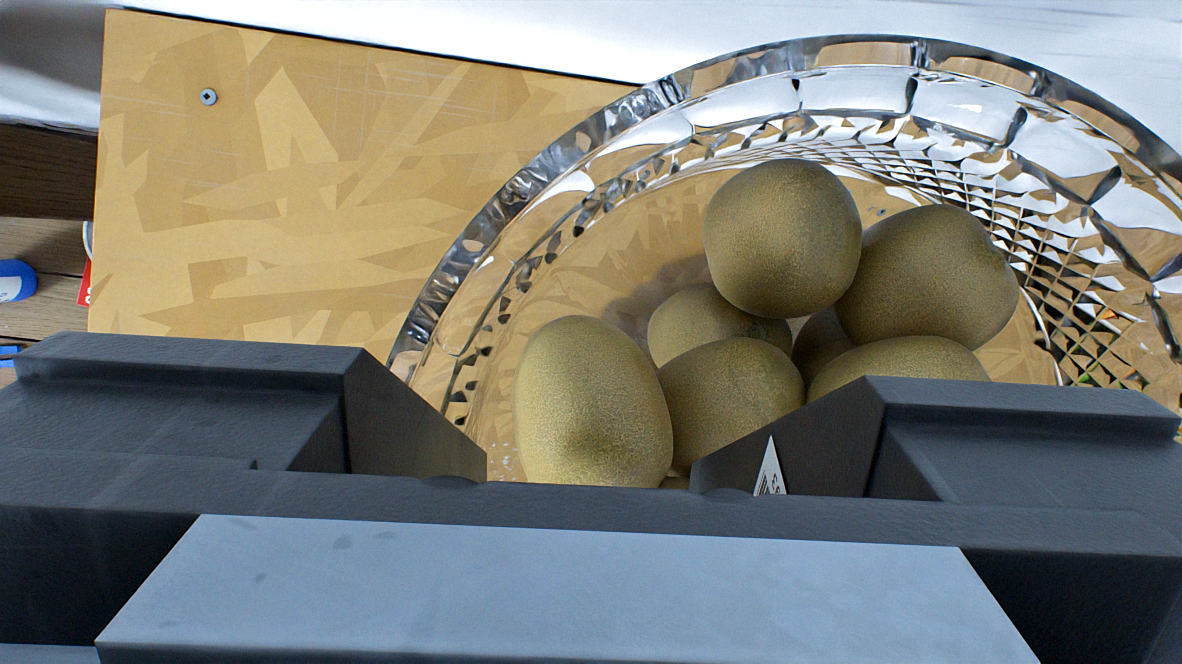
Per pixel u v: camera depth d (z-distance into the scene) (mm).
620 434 151
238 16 314
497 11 260
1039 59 237
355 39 327
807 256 183
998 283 186
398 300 342
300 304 339
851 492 61
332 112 330
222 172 329
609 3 237
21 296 900
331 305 340
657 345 234
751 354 183
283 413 51
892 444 54
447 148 336
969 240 188
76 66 505
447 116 334
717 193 209
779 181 186
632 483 155
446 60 331
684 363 189
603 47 289
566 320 166
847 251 188
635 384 158
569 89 337
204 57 323
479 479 133
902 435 54
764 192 188
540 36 285
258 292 337
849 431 62
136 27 320
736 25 242
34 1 335
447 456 99
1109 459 53
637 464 153
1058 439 55
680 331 222
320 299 339
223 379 53
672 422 182
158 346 55
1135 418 56
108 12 319
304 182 333
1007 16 205
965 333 190
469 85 333
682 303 227
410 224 338
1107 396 59
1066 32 211
